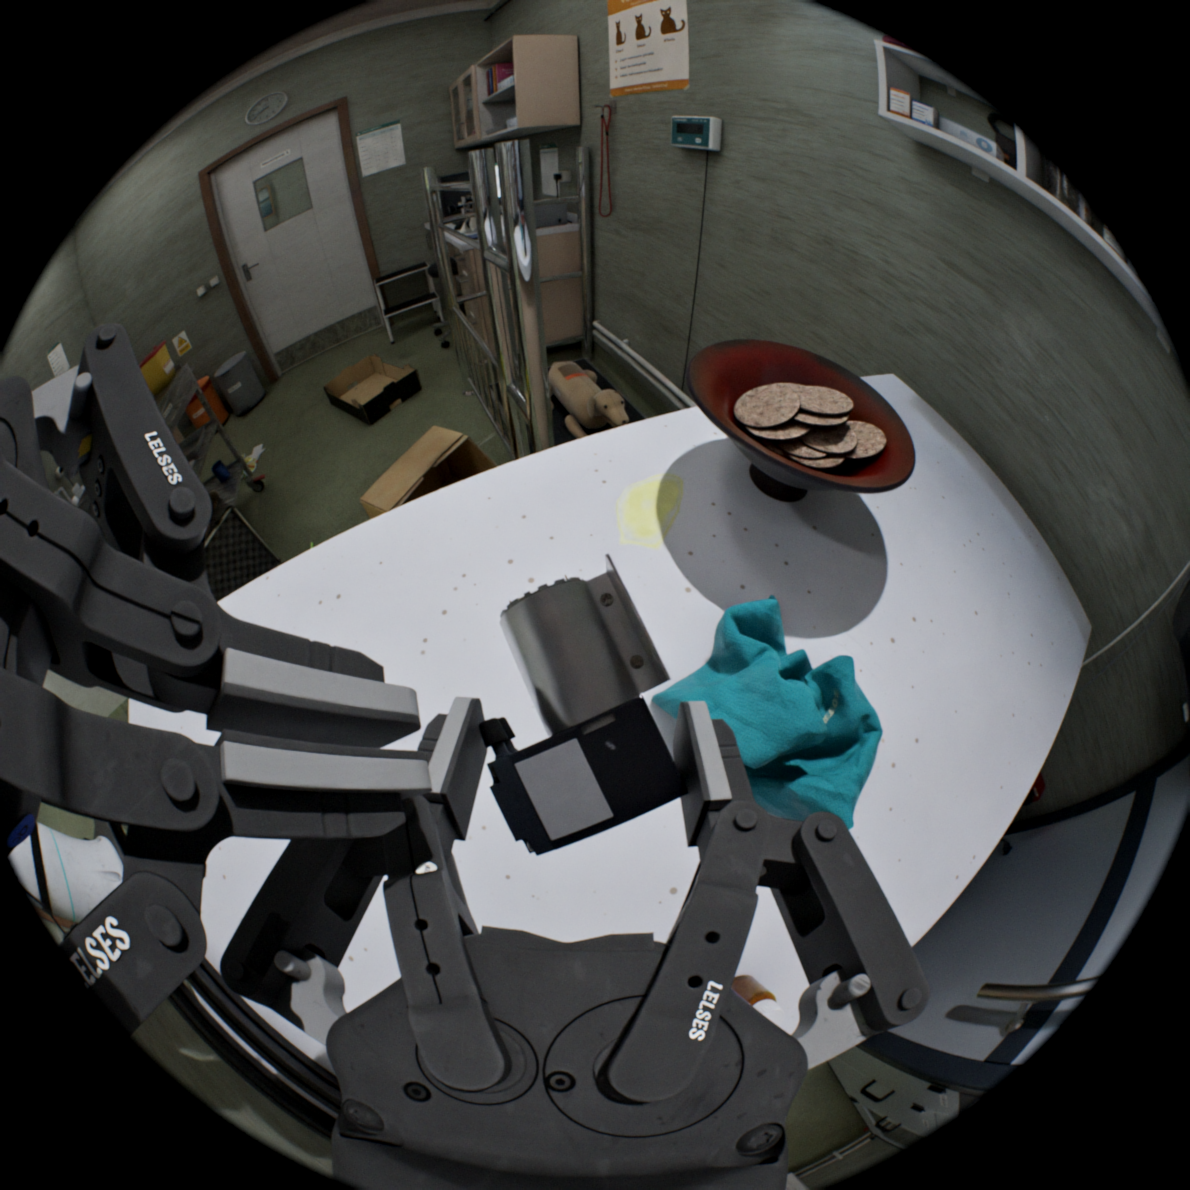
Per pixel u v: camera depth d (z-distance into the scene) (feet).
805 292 2.605
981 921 1.205
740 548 1.380
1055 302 0.661
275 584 1.351
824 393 1.285
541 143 4.173
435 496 1.524
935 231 1.186
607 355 6.447
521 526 1.438
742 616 1.113
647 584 1.317
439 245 3.946
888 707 1.084
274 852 0.874
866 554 1.368
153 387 2.746
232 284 4.920
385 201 5.490
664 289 4.269
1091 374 0.674
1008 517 1.506
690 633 1.233
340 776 0.165
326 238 5.658
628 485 1.524
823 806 0.802
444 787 0.290
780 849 0.249
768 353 1.397
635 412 5.705
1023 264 0.718
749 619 1.118
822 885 0.205
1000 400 1.519
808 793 0.831
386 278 6.900
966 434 1.924
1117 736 0.883
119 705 2.949
